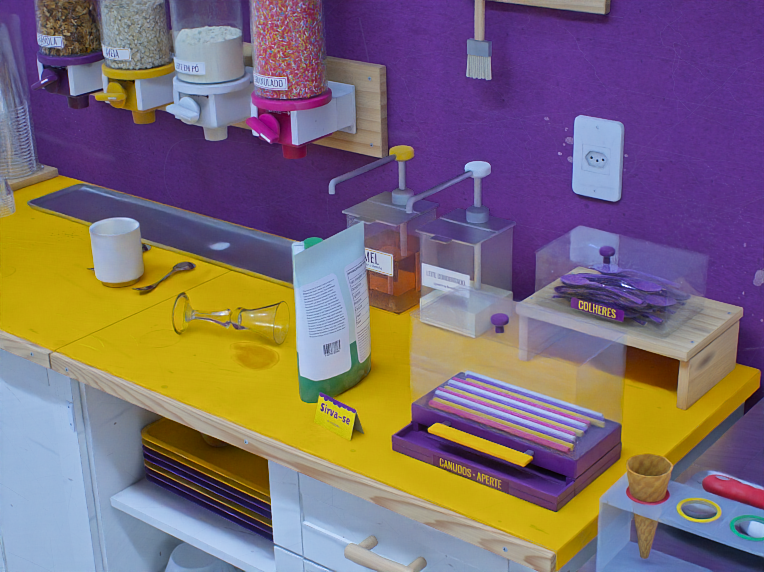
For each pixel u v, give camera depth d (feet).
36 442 6.927
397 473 5.237
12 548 7.480
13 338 6.500
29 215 8.127
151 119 7.577
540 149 6.421
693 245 6.062
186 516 6.657
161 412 5.903
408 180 7.020
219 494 6.477
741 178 5.800
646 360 6.086
